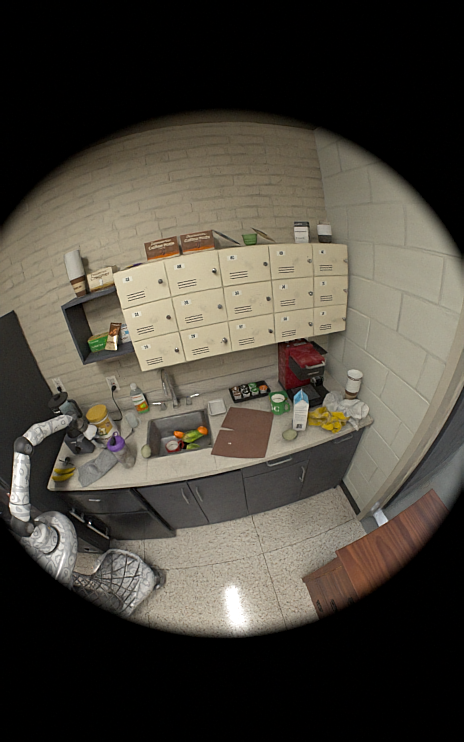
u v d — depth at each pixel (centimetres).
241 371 153.0
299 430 113.9
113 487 98.5
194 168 83.7
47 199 72.0
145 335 102.5
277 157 84.2
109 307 114.9
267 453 105.6
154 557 130.6
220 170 86.1
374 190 63.9
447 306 52.9
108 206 85.3
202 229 103.4
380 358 101.3
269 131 73.9
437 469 127.7
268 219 104.8
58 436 125.7
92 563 120.1
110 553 112.3
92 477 99.9
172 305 97.9
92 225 88.8
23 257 84.5
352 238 94.0
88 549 121.3
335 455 125.6
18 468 58.5
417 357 74.9
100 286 95.7
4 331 86.8
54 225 81.9
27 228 76.7
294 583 102.8
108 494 99.1
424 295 62.8
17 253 81.8
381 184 58.3
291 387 138.8
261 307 106.0
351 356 128.1
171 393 139.9
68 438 109.8
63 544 61.4
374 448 115.1
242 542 138.4
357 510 134.5
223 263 92.2
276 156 84.0
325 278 102.9
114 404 145.4
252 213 102.1
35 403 109.0
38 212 74.1
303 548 125.0
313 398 125.6
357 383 112.6
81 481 97.8
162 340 105.5
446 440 88.6
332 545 120.8
